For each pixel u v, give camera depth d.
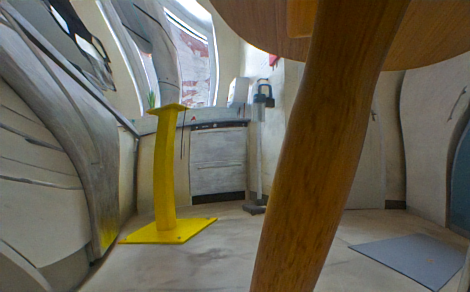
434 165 1.503
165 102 0.949
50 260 0.486
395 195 2.127
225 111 2.366
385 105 1.675
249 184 2.350
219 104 2.287
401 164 2.027
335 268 0.836
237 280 0.752
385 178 1.974
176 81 0.936
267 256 0.098
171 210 1.303
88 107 0.758
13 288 0.442
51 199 0.528
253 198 2.299
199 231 1.280
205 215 1.715
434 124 1.363
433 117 1.358
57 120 0.604
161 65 0.877
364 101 0.054
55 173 0.564
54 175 0.559
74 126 0.646
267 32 0.085
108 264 0.863
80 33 1.010
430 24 0.091
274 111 1.545
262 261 0.102
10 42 0.594
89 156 0.681
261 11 0.078
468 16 0.094
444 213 1.571
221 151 2.082
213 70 2.112
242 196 2.403
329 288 0.703
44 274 0.527
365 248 1.018
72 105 0.626
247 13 0.079
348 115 0.058
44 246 0.480
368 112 0.059
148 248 1.050
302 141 0.067
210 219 1.522
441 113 1.311
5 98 0.545
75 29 1.003
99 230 0.804
